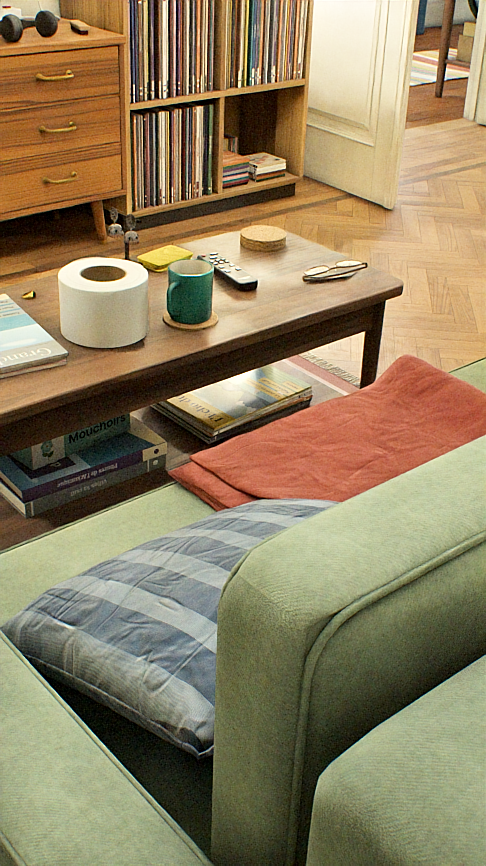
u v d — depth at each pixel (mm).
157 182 3510
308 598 623
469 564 684
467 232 3675
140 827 732
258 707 654
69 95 3077
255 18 3496
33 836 726
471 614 687
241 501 1346
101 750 807
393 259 3415
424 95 5589
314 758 664
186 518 1335
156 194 3536
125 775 787
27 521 1808
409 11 3495
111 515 1343
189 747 786
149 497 1381
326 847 589
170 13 3272
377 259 3410
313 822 600
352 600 630
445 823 552
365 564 645
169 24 3286
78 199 3246
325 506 1085
